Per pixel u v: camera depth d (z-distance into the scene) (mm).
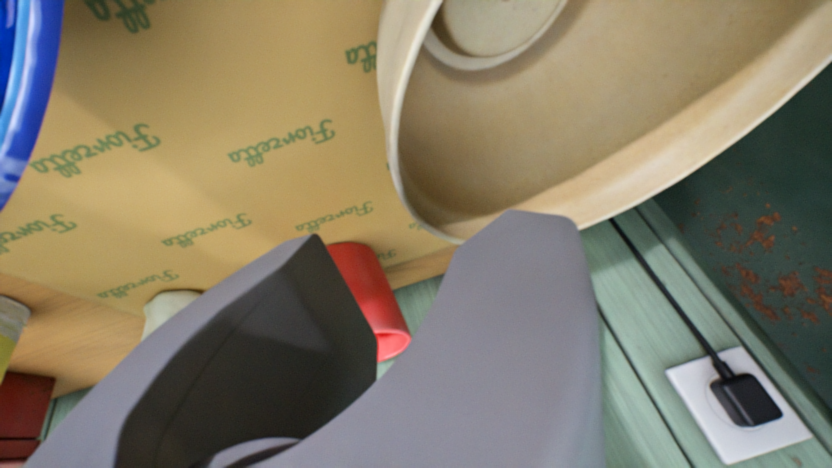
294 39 167
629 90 176
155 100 174
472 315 52
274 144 214
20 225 214
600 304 404
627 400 351
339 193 268
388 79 94
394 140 93
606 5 170
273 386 89
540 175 191
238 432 77
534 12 171
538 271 60
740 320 372
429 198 145
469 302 55
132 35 149
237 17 154
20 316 272
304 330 99
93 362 393
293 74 182
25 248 230
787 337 306
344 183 260
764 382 331
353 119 215
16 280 253
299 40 168
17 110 76
